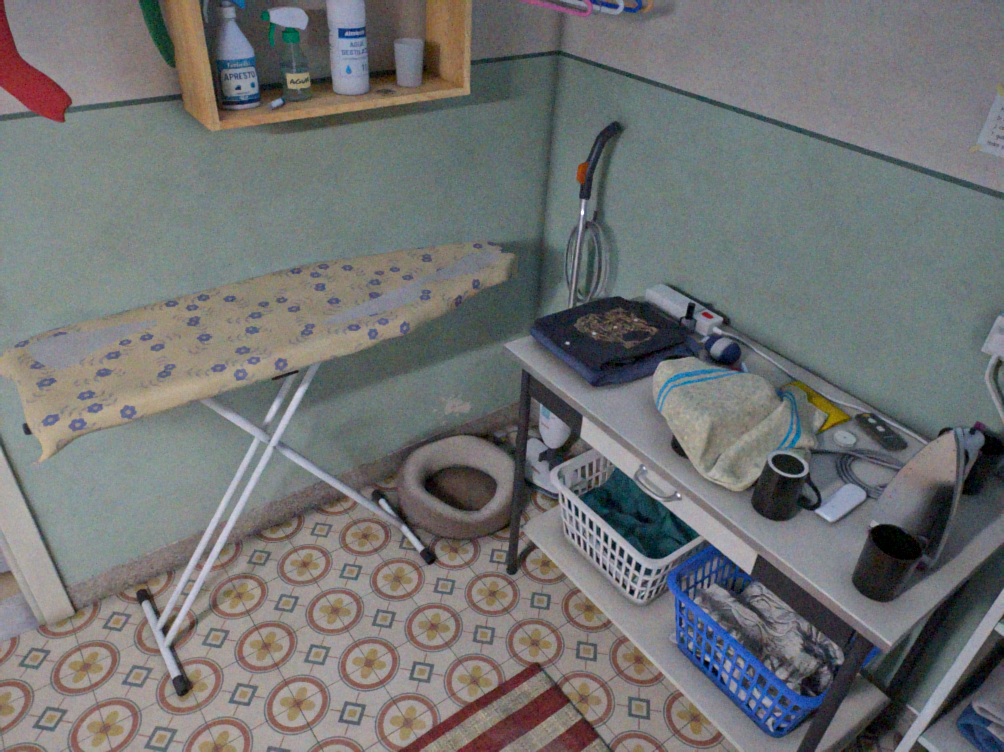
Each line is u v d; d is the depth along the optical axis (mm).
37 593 1931
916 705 1806
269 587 2141
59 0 1367
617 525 1971
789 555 1274
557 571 2239
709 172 1808
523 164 2221
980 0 1249
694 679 1775
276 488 2267
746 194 1742
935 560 1240
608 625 2090
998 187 1315
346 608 2095
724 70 1686
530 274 2473
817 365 1732
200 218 1721
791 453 1334
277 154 1755
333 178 1872
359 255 2032
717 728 1691
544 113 2173
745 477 1415
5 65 1112
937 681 1737
